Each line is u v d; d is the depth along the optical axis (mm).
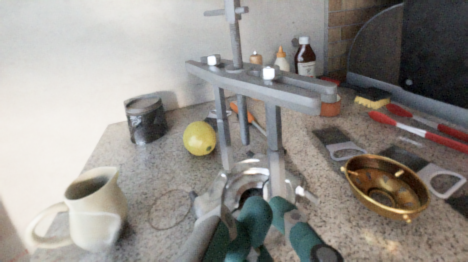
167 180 409
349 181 315
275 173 261
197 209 315
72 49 588
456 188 328
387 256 255
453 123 525
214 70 288
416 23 556
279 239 278
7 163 593
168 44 672
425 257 250
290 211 147
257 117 611
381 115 516
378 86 707
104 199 284
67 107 614
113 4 598
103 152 518
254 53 695
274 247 277
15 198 618
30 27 547
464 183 340
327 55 873
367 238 276
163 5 643
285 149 447
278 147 252
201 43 708
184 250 84
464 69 478
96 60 614
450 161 386
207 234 91
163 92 699
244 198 353
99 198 278
